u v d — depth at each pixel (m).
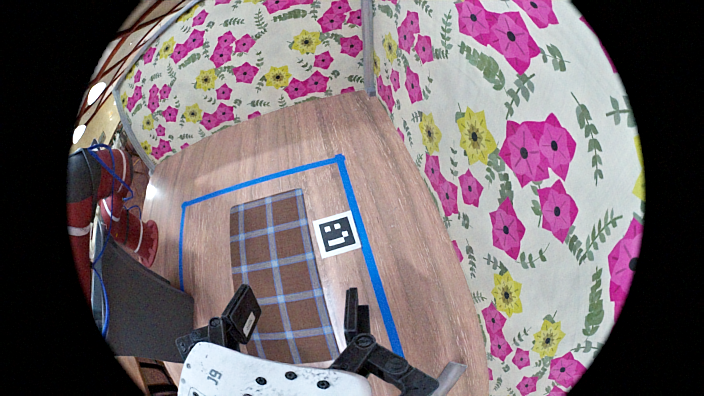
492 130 0.259
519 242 0.244
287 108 0.765
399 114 0.607
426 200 0.540
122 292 0.105
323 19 0.502
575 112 0.089
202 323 0.379
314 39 0.562
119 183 0.193
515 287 0.252
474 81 0.255
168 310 0.280
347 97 0.774
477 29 0.185
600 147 0.056
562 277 0.139
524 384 0.100
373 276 0.453
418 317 0.399
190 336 0.080
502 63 0.180
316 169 0.605
